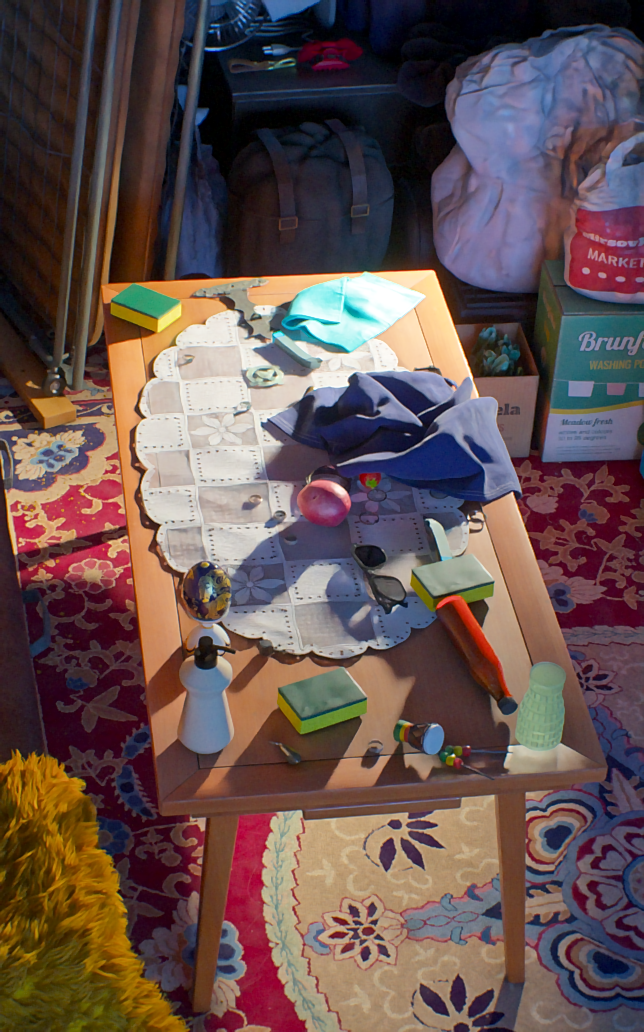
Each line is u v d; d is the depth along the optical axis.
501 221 3.964
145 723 3.393
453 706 2.734
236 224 4.254
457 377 3.342
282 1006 2.944
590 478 3.980
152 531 2.993
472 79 3.884
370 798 2.622
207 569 2.703
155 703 2.711
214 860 2.778
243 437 3.186
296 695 2.689
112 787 3.274
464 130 3.888
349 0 4.427
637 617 3.662
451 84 3.917
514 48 3.781
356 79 4.339
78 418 4.053
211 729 2.610
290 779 2.613
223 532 2.994
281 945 3.034
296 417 3.217
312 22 4.559
